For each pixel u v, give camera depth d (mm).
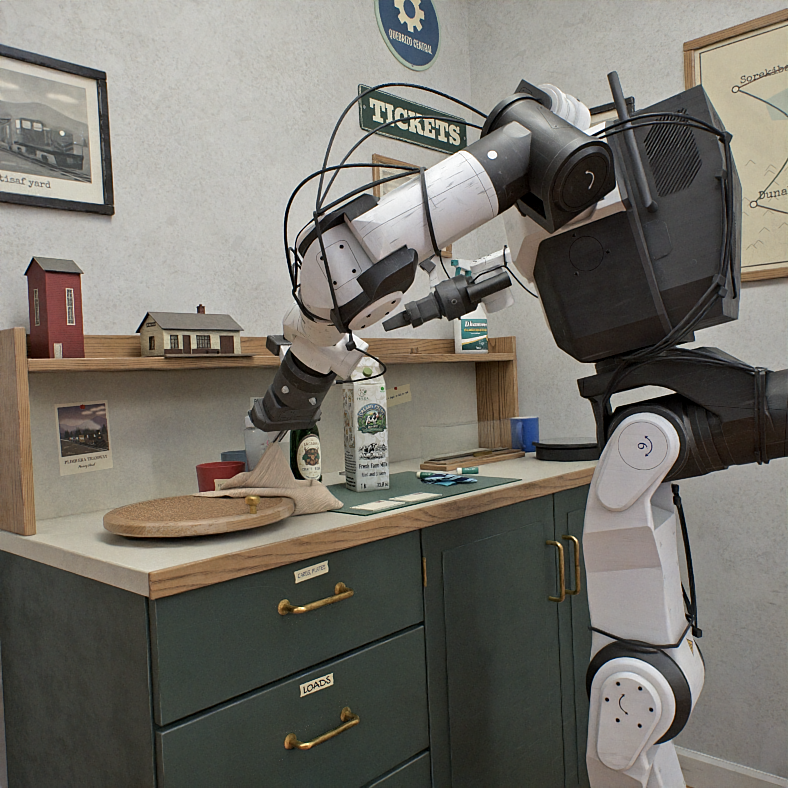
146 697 965
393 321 1674
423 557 1321
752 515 1835
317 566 1144
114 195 1490
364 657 1213
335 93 1930
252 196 1733
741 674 1868
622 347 1032
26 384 1201
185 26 1614
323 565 1153
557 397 2186
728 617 1884
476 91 2334
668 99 975
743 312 1829
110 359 1304
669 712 1007
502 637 1484
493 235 2314
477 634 1426
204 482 1398
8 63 1345
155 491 1511
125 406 1469
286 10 1818
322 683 1147
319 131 1887
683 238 971
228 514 1111
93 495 1418
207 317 1510
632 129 966
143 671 968
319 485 1300
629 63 1998
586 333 1038
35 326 1290
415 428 2086
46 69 1393
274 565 1062
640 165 959
